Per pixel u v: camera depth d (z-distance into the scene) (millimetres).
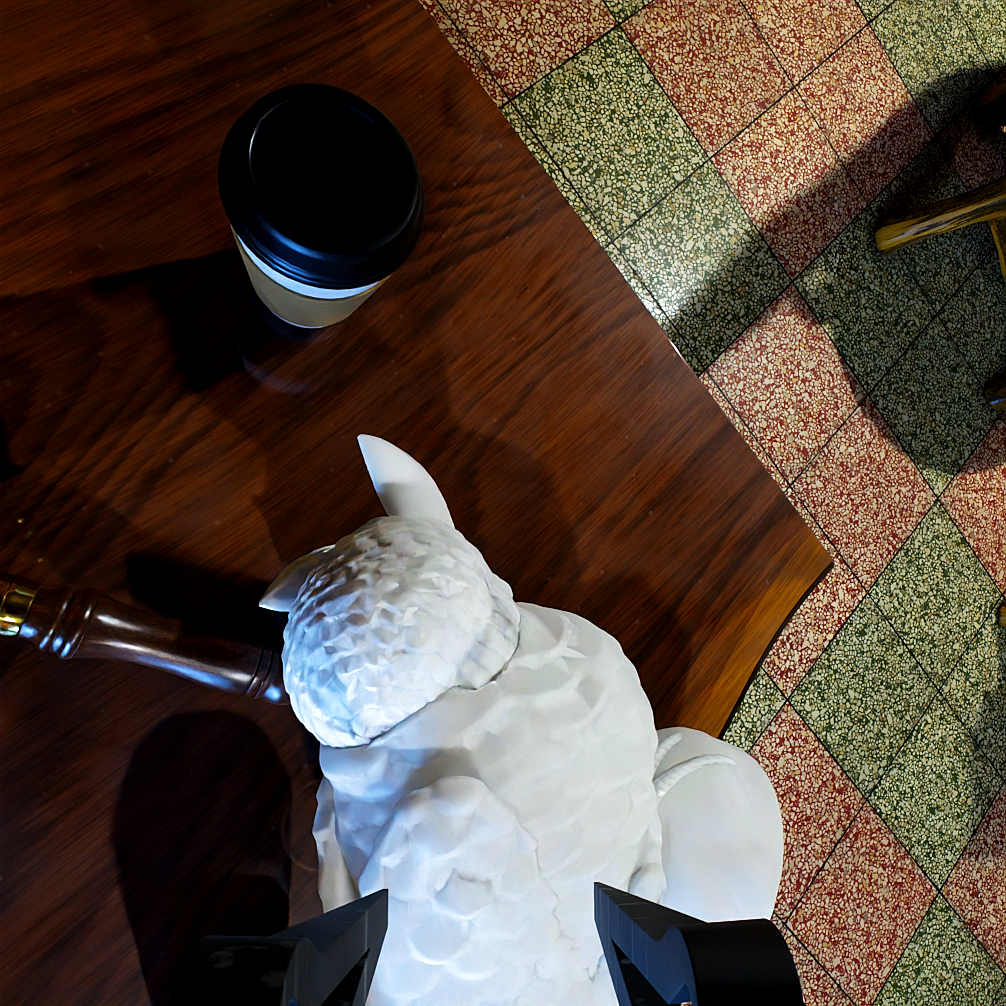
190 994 120
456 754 224
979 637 1557
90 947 272
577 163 1245
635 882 239
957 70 1640
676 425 386
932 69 1608
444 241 342
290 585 274
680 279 1313
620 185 1276
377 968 215
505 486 347
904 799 1446
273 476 307
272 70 317
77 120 287
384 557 236
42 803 269
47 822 269
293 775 303
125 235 291
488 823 214
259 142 210
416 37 343
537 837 222
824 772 1372
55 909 268
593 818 232
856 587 1431
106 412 284
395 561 235
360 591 229
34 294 278
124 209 291
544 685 242
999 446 1618
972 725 1533
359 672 221
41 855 268
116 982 274
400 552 237
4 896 263
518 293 355
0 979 261
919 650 1486
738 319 1358
